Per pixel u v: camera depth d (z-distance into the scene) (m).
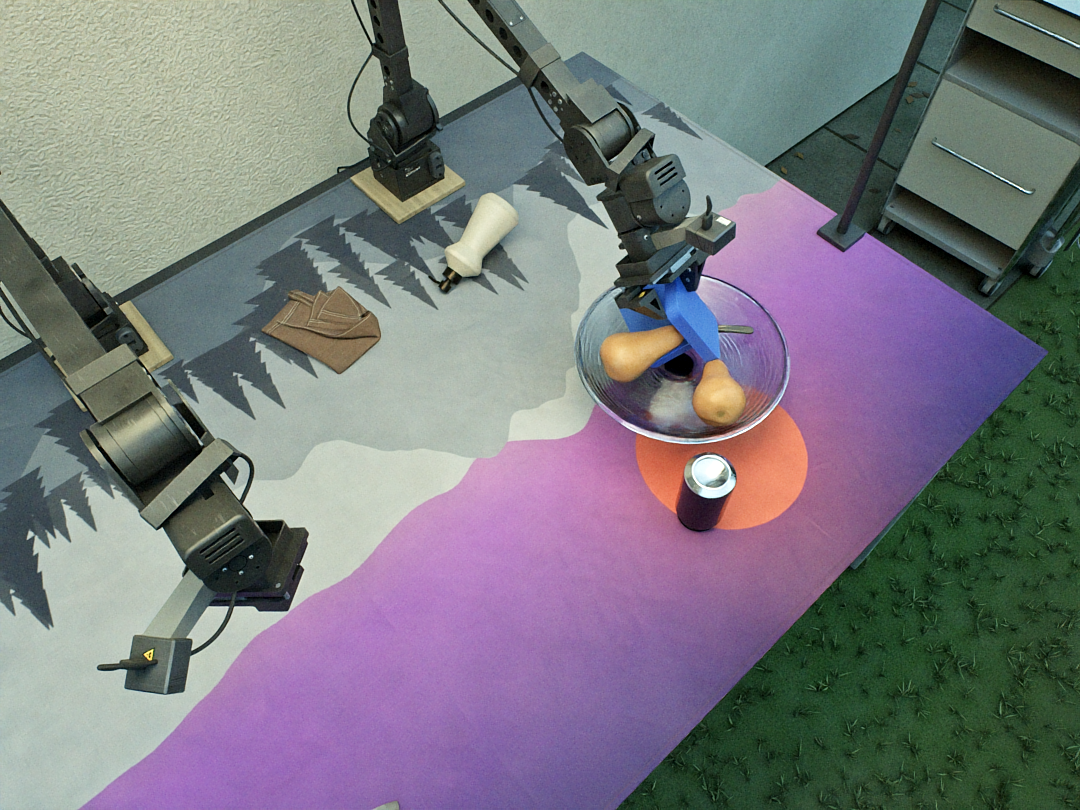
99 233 1.242
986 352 1.221
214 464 0.605
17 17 0.979
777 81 2.455
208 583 0.606
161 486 0.612
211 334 1.246
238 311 1.272
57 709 0.935
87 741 0.916
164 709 0.936
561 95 0.920
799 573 1.027
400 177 1.351
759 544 1.049
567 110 0.928
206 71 1.194
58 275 1.016
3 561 1.038
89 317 1.120
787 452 1.125
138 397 0.587
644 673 0.958
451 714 0.933
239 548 0.601
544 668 0.962
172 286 1.302
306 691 0.947
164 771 0.898
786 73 2.462
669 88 2.075
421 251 1.342
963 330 1.245
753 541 1.051
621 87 1.588
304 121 1.373
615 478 1.104
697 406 1.017
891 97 1.122
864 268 1.318
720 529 1.061
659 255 0.970
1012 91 2.040
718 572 1.028
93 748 0.911
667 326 1.068
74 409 1.170
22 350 1.235
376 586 1.019
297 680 0.954
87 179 1.173
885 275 1.309
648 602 1.006
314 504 1.084
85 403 0.598
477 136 1.506
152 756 0.907
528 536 1.057
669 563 1.035
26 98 1.045
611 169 0.907
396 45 1.164
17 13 0.976
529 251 1.341
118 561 1.038
